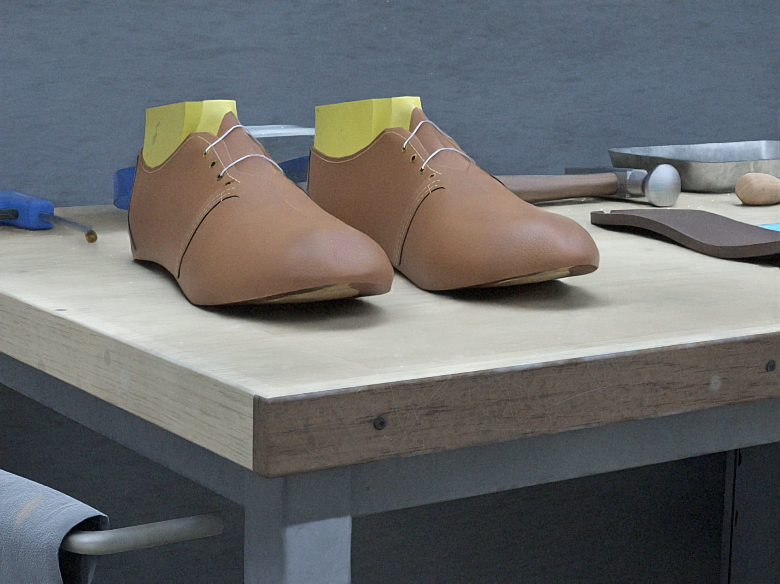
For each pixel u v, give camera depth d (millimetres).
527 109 1731
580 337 943
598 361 904
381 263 969
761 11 1885
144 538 882
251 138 1082
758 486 1778
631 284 1115
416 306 1025
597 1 1759
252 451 812
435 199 1087
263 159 1061
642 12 1793
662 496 1913
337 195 1187
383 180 1146
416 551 1738
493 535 1789
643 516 1902
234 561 1622
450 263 1043
